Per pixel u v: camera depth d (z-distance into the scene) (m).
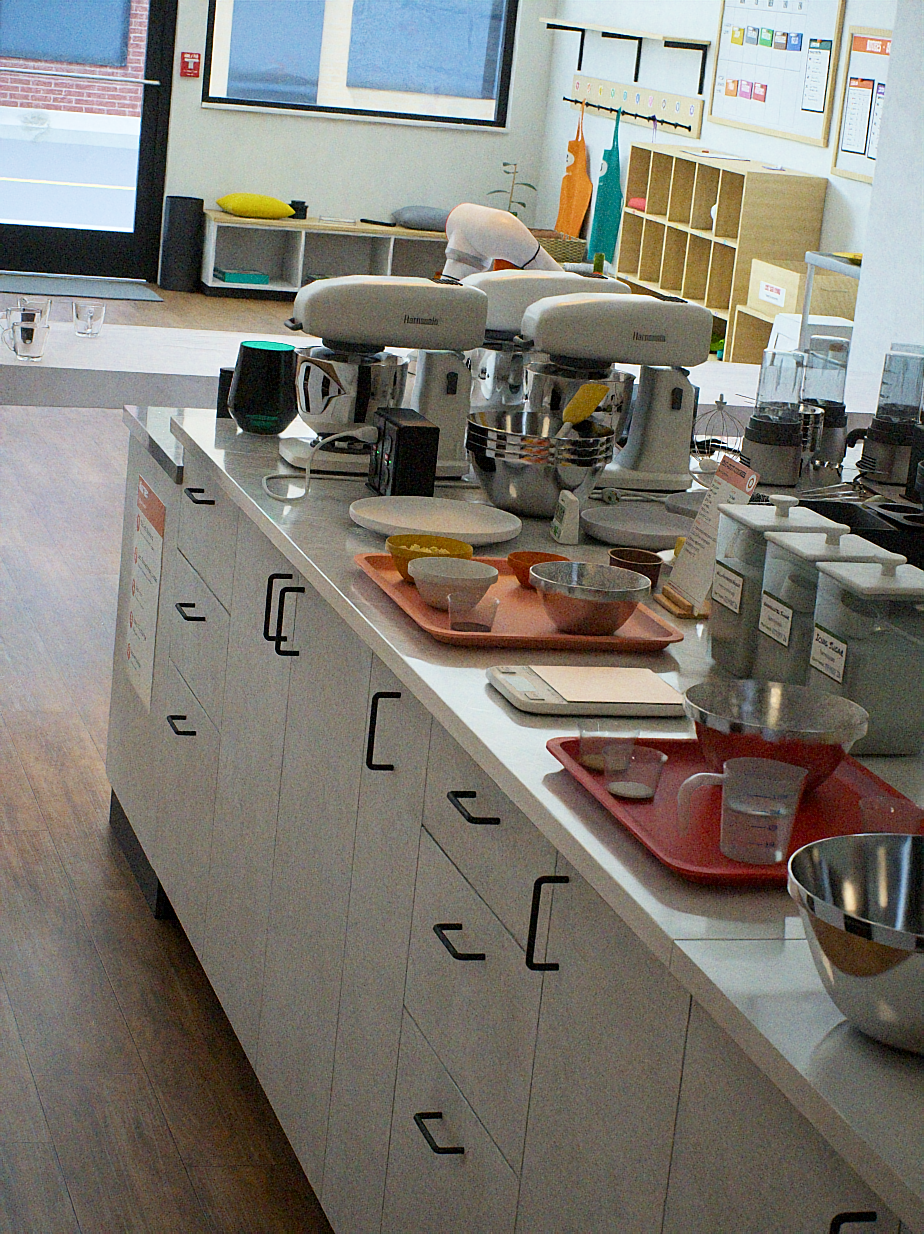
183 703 4.830
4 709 6.363
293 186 14.559
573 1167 2.764
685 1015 2.483
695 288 11.804
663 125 13.036
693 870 2.579
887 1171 2.019
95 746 6.146
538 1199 2.868
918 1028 2.187
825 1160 2.183
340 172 14.609
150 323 13.011
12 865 5.312
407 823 3.399
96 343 6.970
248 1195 4.008
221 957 4.452
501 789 3.033
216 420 4.893
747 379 7.529
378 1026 3.503
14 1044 4.463
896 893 2.386
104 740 6.199
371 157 14.635
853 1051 2.230
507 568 3.863
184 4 14.165
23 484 8.952
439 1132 3.225
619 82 13.712
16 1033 4.508
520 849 2.961
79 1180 4.001
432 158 14.727
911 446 4.797
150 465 5.219
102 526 8.439
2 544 8.055
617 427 4.595
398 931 3.425
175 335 7.238
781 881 2.617
